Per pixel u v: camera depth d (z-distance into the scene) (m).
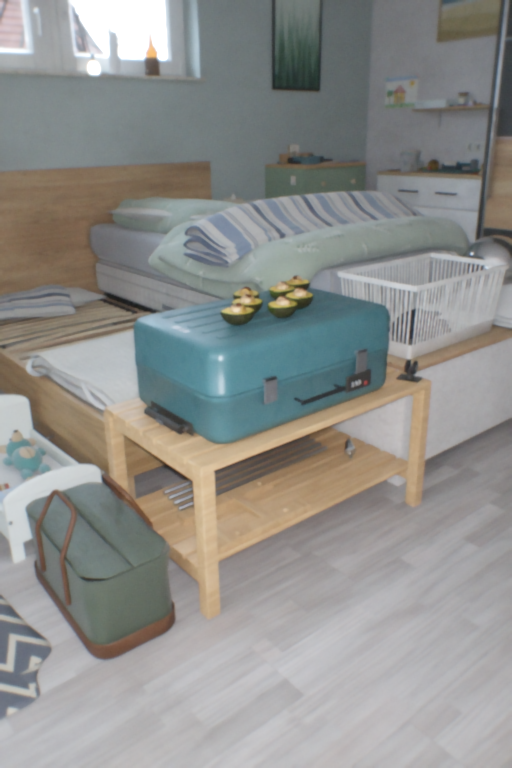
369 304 1.920
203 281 2.903
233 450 1.635
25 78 3.502
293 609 1.745
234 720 1.419
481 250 3.254
